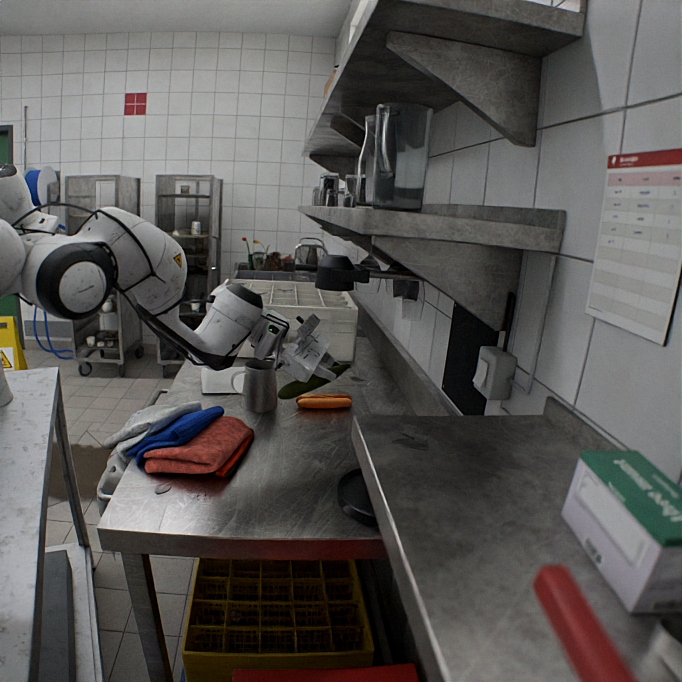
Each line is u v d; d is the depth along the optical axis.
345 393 1.320
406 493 0.444
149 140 3.618
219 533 0.713
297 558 0.732
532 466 0.500
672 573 0.274
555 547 0.364
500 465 0.501
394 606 1.369
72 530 1.830
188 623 1.087
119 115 3.524
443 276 0.732
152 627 0.777
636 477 0.341
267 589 1.437
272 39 3.453
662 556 0.269
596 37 0.507
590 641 0.193
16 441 0.937
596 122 0.525
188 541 0.704
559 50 0.590
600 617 0.286
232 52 3.457
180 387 1.277
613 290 0.505
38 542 0.653
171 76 3.469
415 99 1.026
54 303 0.522
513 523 0.399
